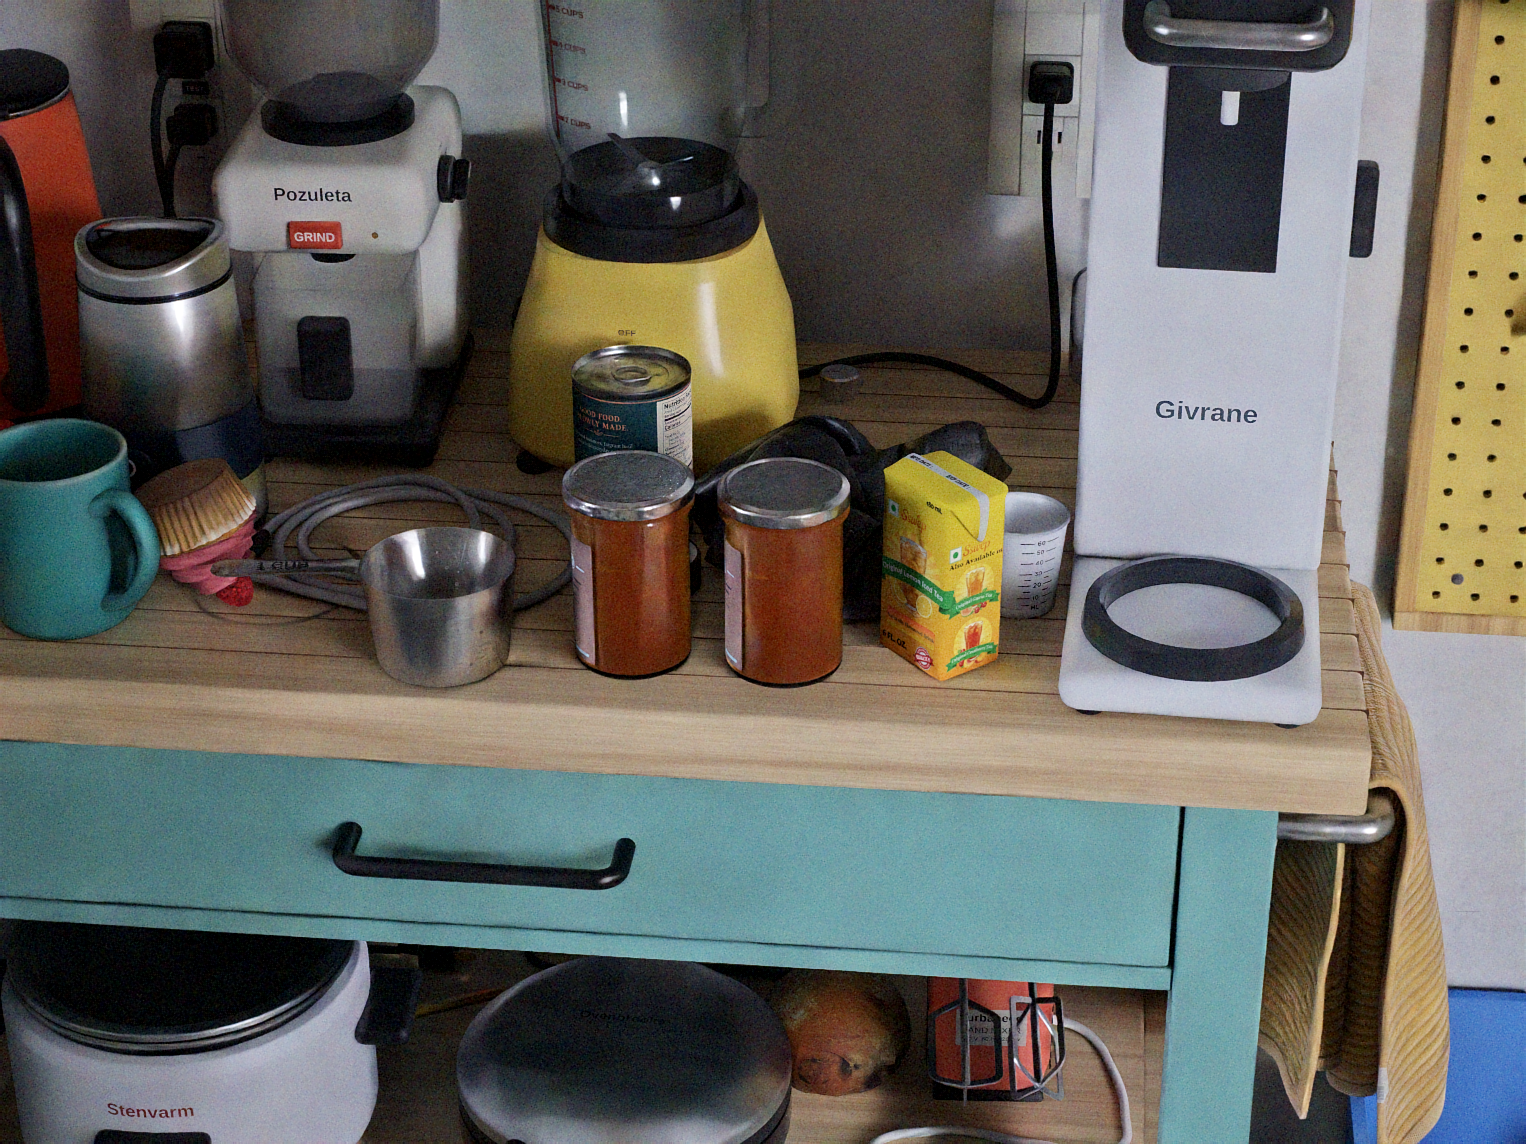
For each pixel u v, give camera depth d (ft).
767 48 6.172
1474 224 6.107
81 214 5.795
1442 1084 6.051
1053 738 4.965
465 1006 6.659
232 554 5.217
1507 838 6.860
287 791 5.312
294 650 5.217
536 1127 5.852
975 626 5.106
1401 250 6.226
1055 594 5.335
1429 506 6.413
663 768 5.074
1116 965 5.306
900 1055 6.451
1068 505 5.701
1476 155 6.039
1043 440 5.955
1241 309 5.048
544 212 5.741
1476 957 7.020
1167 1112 5.423
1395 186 6.163
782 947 5.362
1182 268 5.022
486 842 5.316
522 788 5.254
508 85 6.272
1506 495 6.381
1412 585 6.490
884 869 5.251
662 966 6.242
